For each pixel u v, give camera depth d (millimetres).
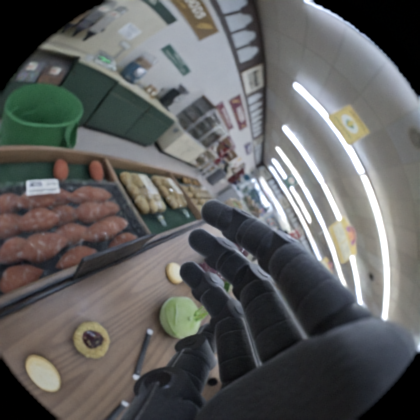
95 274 217
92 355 117
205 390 215
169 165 3462
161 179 968
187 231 587
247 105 3881
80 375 80
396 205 1188
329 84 1204
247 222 71
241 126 5172
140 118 1964
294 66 1516
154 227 686
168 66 1611
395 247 1436
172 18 562
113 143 1941
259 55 1827
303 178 5978
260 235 64
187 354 54
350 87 840
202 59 1707
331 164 3082
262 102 4014
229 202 2934
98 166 506
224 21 796
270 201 17565
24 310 68
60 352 82
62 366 67
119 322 203
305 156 4239
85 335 129
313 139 3187
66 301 144
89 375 92
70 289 161
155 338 239
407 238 986
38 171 279
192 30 939
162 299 318
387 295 1725
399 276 1277
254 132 6272
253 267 75
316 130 2745
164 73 1737
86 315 161
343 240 2795
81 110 533
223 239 97
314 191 5529
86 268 165
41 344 62
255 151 9184
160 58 1362
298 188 7662
